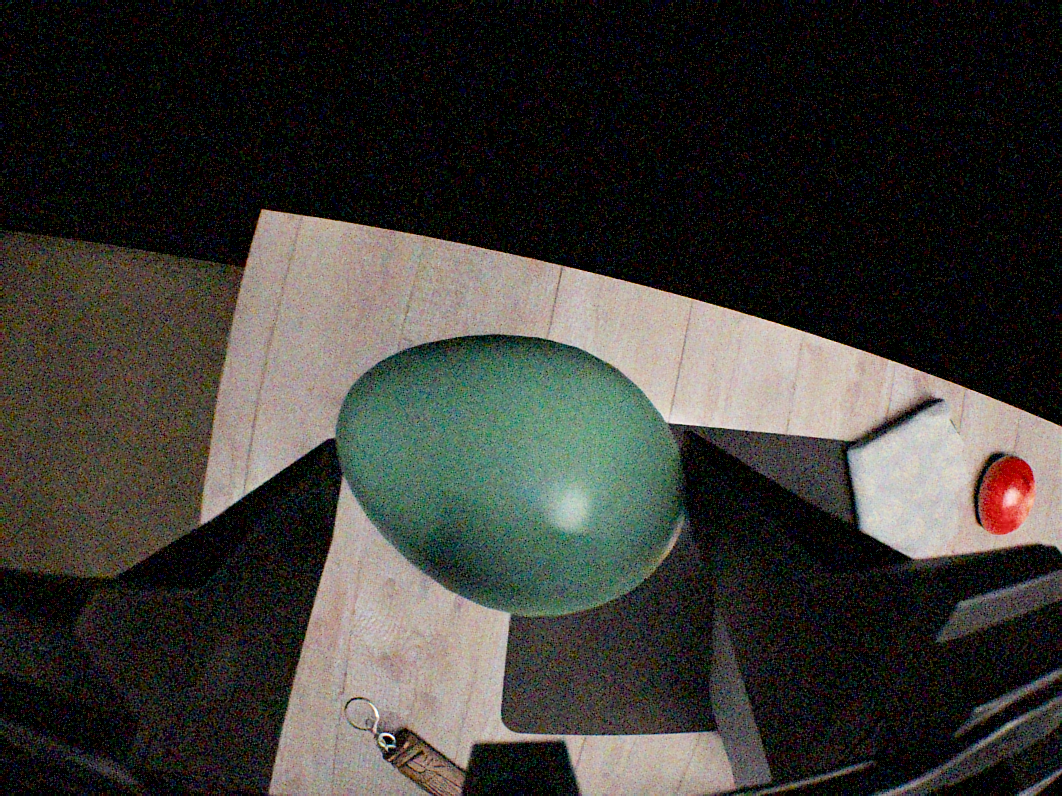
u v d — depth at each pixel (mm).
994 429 445
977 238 260
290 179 485
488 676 415
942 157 203
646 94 243
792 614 82
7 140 390
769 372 424
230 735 74
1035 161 166
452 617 412
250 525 87
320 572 111
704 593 422
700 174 316
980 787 50
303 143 388
